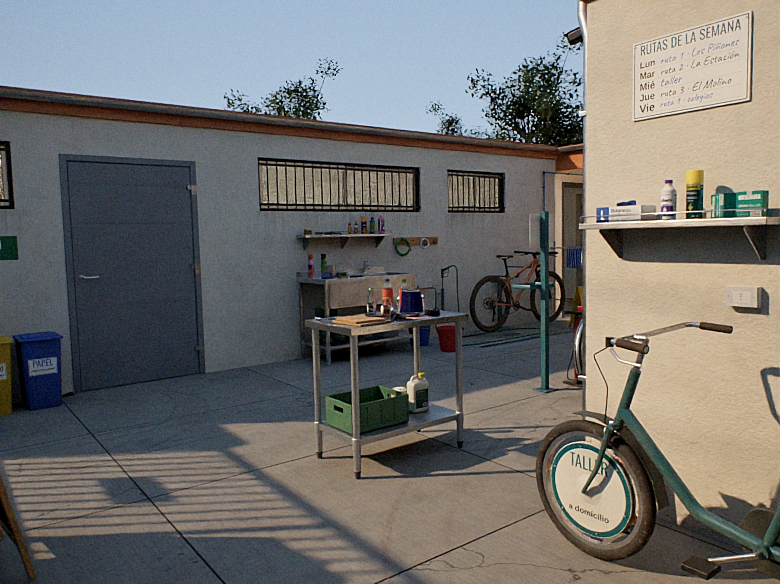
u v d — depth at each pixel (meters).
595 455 2.459
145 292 5.793
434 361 6.491
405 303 3.647
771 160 2.366
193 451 3.880
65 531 2.839
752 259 2.444
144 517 2.964
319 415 3.671
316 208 6.896
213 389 5.489
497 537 2.689
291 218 6.674
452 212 8.104
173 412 4.778
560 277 8.705
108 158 5.529
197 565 2.514
